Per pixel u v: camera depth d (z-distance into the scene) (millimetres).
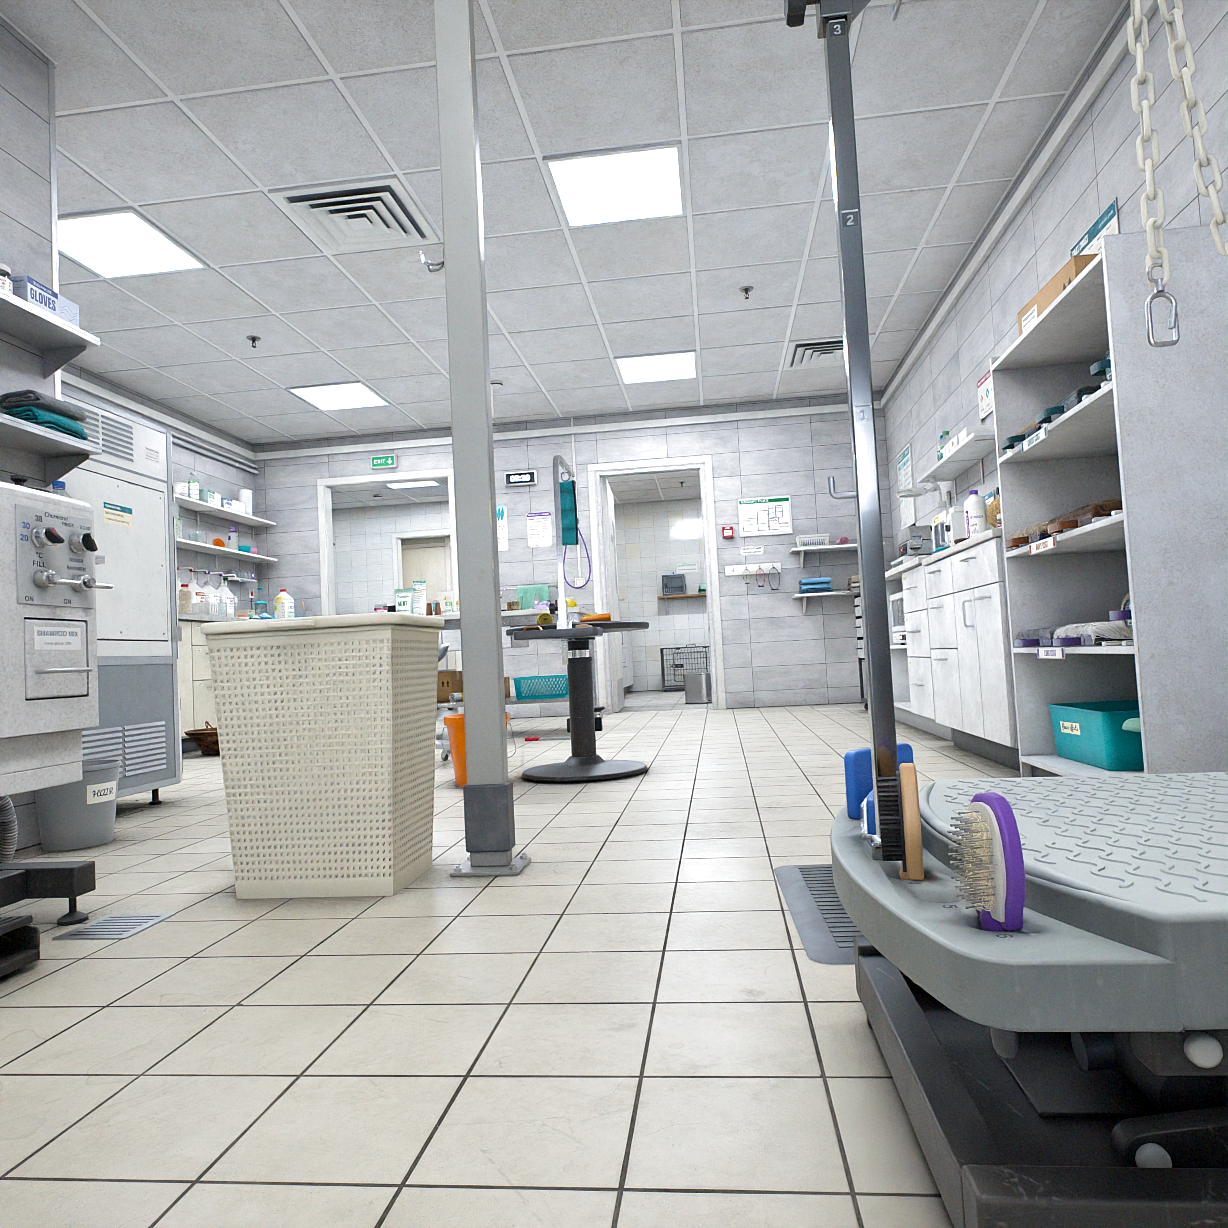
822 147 3538
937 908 665
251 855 1836
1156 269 2028
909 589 4361
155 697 3256
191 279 4413
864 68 3066
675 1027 1093
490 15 2731
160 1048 1111
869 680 841
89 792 2490
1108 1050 793
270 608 7534
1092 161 3127
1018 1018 549
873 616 841
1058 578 2836
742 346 5809
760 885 1729
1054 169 3457
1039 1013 547
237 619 6098
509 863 1973
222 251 4140
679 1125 866
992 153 3648
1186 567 1992
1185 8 2495
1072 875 638
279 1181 806
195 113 3119
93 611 1802
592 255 4381
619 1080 964
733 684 7041
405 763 1875
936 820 832
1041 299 2662
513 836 1992
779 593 7029
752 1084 940
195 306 4735
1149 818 807
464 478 2011
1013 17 2852
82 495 2932
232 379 5929
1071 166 3301
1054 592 2835
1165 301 2023
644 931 1479
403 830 1862
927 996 1033
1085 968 545
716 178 3729
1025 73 3140
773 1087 931
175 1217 760
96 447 2674
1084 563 2828
